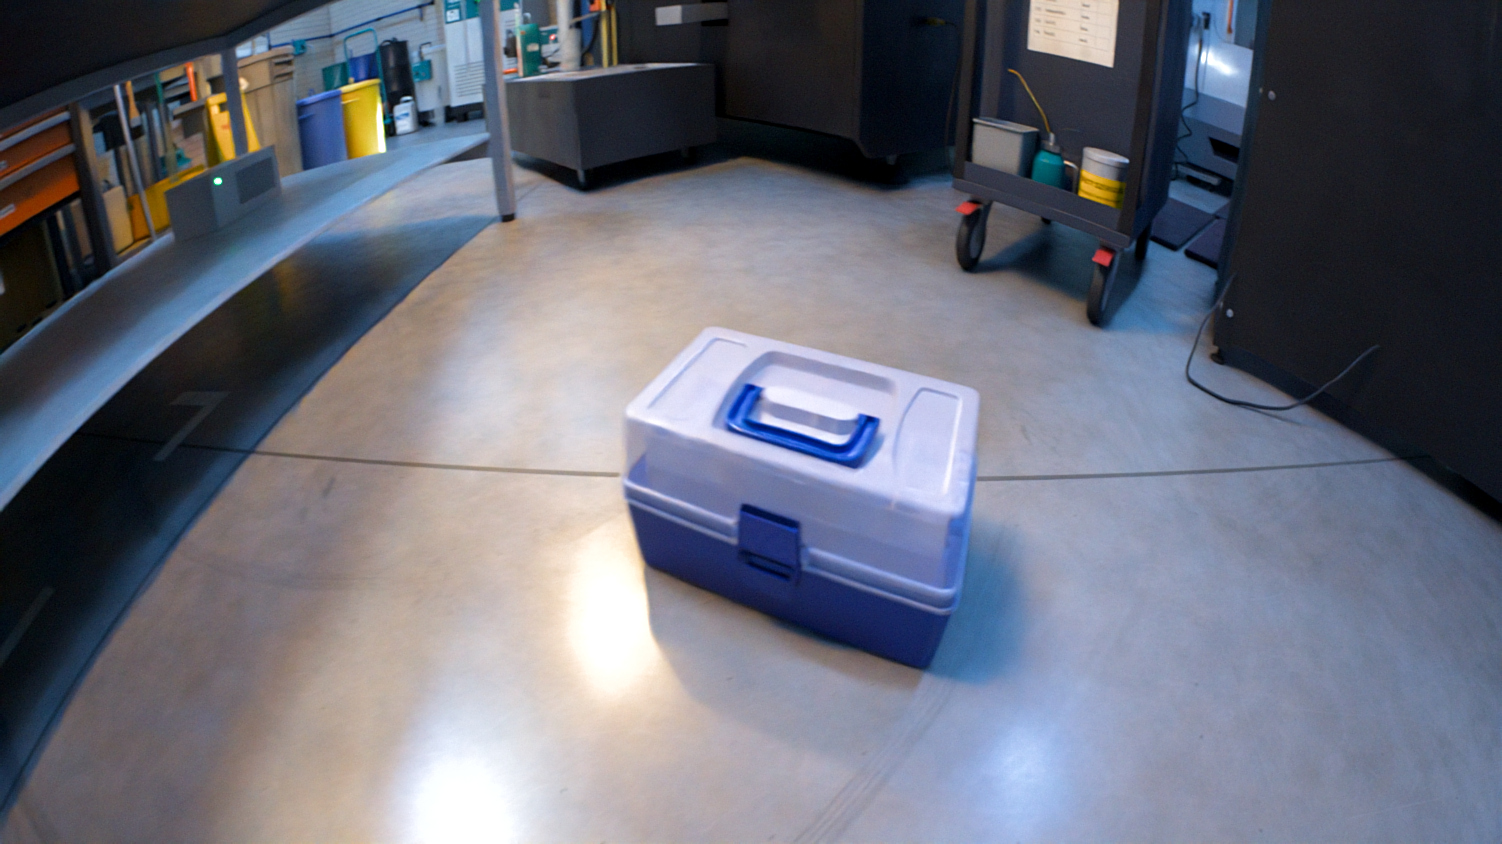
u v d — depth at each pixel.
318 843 0.328
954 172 1.240
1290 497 0.644
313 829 0.336
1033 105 1.154
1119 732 0.423
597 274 1.278
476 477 0.712
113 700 0.348
